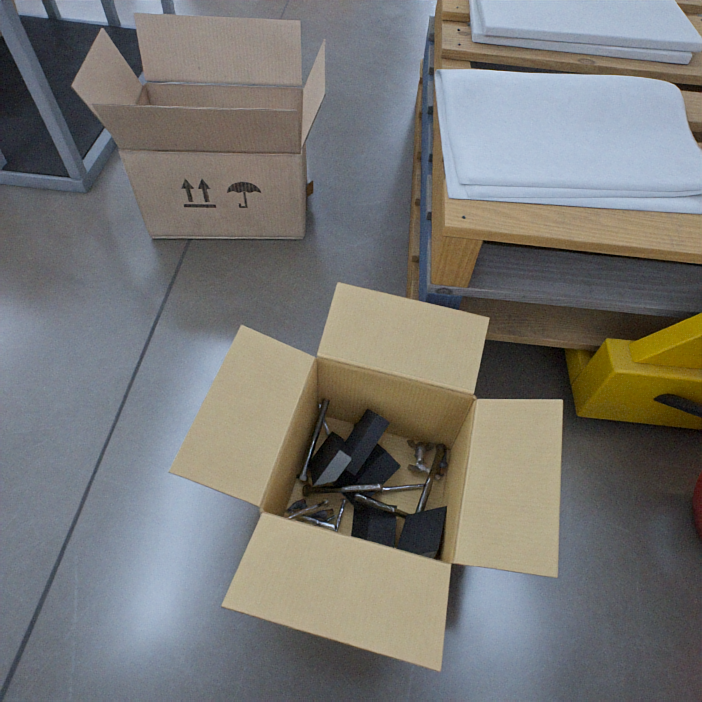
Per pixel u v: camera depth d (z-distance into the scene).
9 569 0.786
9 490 0.853
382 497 0.882
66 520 0.832
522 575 0.830
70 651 0.731
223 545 0.826
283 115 0.933
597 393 0.900
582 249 0.756
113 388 0.975
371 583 0.612
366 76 1.702
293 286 1.151
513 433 0.731
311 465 0.879
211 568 0.805
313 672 0.735
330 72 1.702
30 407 0.941
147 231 1.188
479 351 0.807
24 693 0.701
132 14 1.844
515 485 0.682
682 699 0.748
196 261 1.176
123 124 0.943
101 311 1.077
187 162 1.047
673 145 0.887
